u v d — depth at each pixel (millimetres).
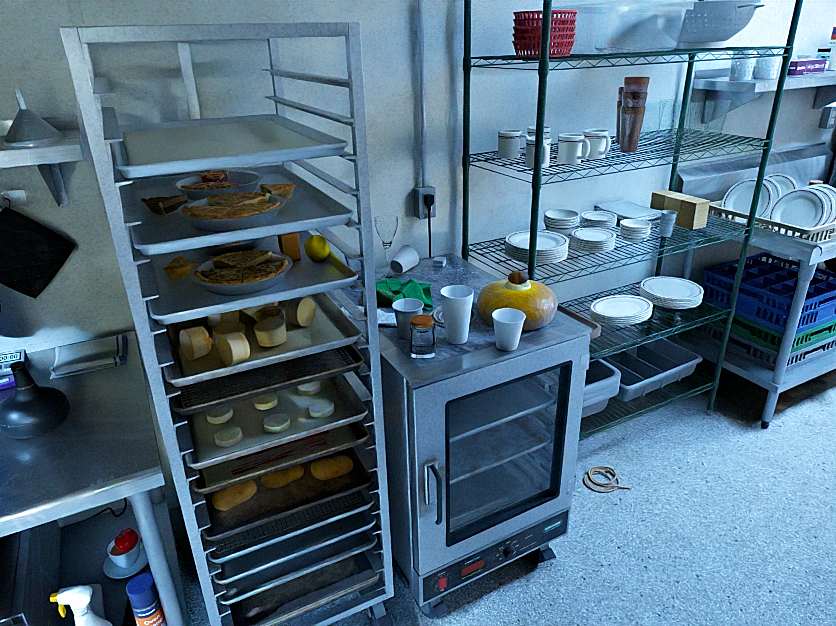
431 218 2281
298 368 1483
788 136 3132
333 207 1406
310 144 1320
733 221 2628
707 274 2960
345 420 1496
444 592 1810
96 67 1607
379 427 1542
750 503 2339
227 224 1264
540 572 2066
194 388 1384
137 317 1162
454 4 2013
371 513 1646
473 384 1543
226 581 1515
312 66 1870
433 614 1863
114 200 1068
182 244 1166
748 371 2768
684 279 2778
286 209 1432
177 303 1309
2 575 1438
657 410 2927
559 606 1942
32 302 1742
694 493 2397
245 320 1571
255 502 1587
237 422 1537
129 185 1390
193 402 1355
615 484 2457
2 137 1529
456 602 1966
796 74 2707
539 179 1854
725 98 2649
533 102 2306
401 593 2004
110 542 1894
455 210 2319
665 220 2363
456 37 2060
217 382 1405
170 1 1631
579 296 2828
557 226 2380
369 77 1968
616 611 1920
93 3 1553
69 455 1309
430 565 1727
